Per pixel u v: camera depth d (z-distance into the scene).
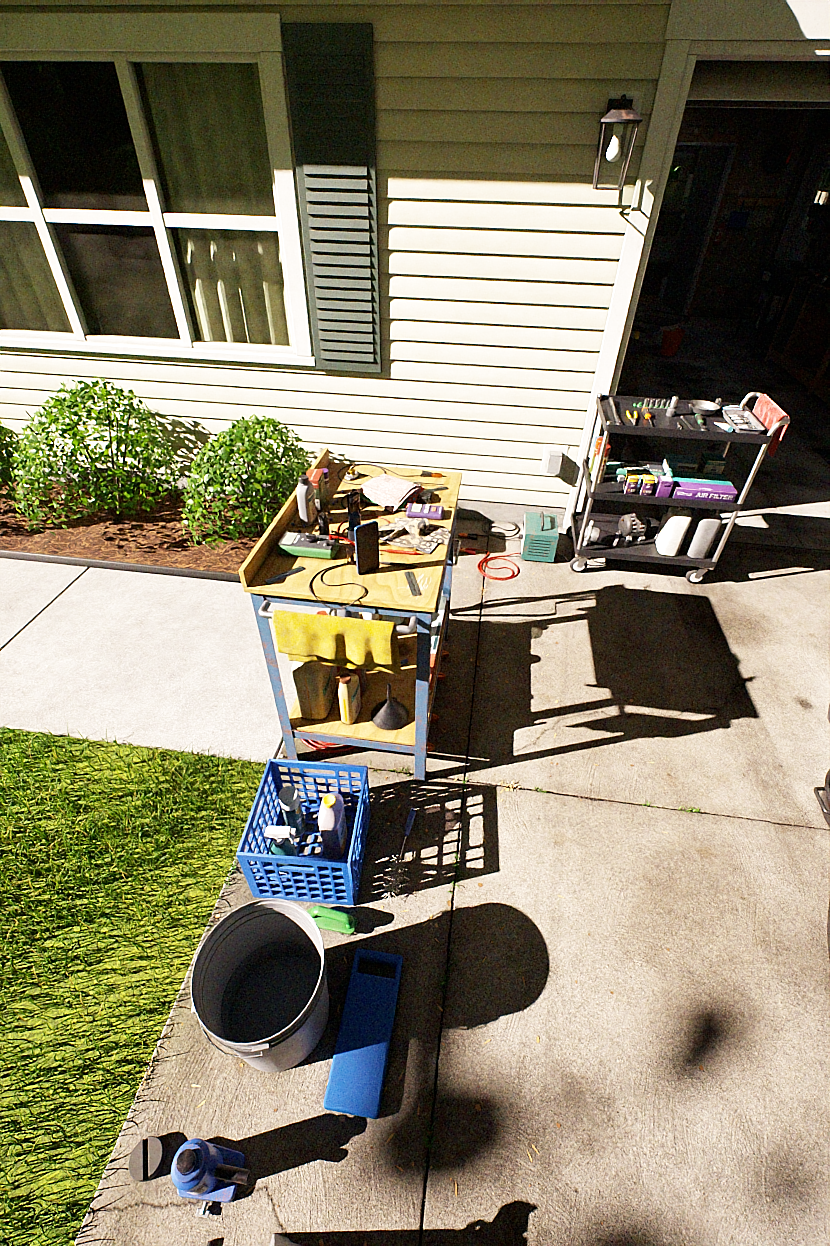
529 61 2.231
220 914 1.701
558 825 1.953
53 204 5.890
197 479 2.861
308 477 1.760
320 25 2.235
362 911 1.716
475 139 2.406
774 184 7.619
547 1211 1.232
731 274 8.278
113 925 1.645
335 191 2.578
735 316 8.663
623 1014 1.521
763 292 8.315
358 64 2.286
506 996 1.549
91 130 5.435
